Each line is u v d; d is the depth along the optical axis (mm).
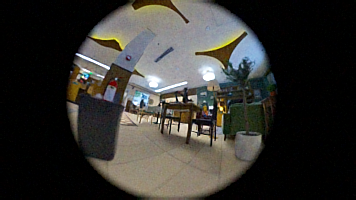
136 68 3317
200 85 4423
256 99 1708
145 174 241
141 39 1130
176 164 401
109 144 265
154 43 1811
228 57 1648
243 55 1303
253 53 979
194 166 366
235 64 1859
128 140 662
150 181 193
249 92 1979
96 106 258
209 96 3807
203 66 2622
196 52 1915
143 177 211
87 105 216
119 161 270
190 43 1682
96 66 2675
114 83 661
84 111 197
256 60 1110
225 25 758
